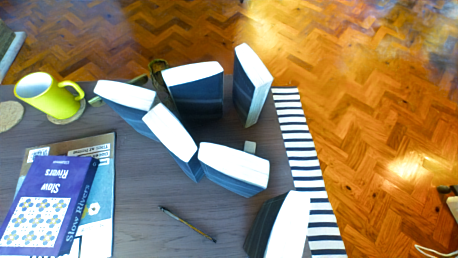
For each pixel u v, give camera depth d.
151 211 0.394
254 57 0.360
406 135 0.977
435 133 0.987
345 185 0.854
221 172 0.261
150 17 1.345
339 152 0.924
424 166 0.905
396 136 0.973
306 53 1.226
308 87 1.101
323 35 1.310
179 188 0.417
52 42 1.206
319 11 1.433
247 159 0.270
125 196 0.406
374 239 0.761
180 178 0.426
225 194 0.414
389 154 0.927
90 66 1.126
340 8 1.458
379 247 0.749
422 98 1.088
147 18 1.339
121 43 1.220
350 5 1.479
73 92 0.523
